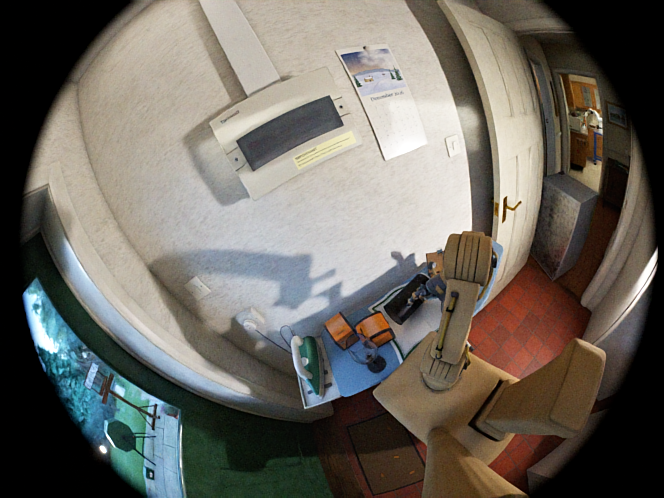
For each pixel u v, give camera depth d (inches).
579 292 22.36
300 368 21.14
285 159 15.78
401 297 24.41
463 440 7.11
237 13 6.45
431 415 11.02
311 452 28.31
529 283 40.82
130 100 7.06
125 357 9.97
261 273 23.95
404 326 24.51
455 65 16.92
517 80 13.89
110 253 10.72
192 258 19.71
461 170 26.62
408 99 18.70
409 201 26.08
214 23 6.23
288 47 12.20
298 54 13.03
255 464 14.76
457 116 21.69
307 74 12.36
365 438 30.92
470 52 11.62
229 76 12.04
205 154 15.37
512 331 34.66
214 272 21.61
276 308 27.36
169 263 18.64
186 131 13.23
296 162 16.21
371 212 24.98
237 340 28.16
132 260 14.60
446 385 10.91
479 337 40.40
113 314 8.97
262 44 11.06
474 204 31.41
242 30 8.33
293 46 12.28
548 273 36.02
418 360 16.77
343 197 22.85
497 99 15.60
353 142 16.86
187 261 19.59
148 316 13.51
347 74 15.72
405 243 29.43
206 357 20.14
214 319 24.75
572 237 22.76
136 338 11.22
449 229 31.72
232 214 19.43
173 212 16.48
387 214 25.90
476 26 8.22
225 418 19.64
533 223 35.65
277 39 11.19
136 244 15.47
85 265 5.98
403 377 15.96
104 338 7.79
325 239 24.68
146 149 11.69
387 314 27.54
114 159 9.45
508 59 11.41
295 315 29.17
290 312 28.55
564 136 37.95
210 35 7.72
